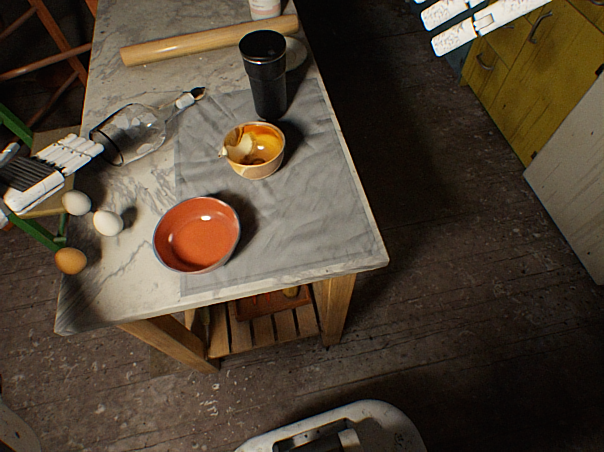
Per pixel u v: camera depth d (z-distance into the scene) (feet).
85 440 4.037
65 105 6.847
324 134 2.620
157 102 2.851
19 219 3.877
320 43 7.588
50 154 1.995
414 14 8.011
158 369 4.395
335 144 2.568
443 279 4.864
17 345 4.591
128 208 2.347
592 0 3.785
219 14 3.451
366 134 6.241
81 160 1.989
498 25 0.802
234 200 2.350
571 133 4.342
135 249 2.193
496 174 5.723
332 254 2.133
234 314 3.979
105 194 2.409
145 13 3.498
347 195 2.343
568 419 3.998
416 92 6.741
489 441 3.918
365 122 6.391
